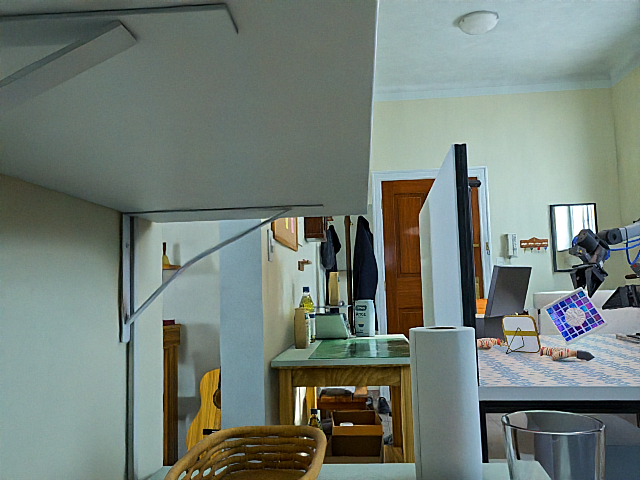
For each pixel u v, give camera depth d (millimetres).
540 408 1323
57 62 246
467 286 1359
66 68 253
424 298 2553
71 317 673
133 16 240
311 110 380
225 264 1947
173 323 3191
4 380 547
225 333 1927
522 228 5153
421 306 5165
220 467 813
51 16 242
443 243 1660
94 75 310
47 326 622
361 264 4114
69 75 259
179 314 3294
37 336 603
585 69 5083
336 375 2001
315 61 299
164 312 3302
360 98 359
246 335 1921
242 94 346
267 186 647
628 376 1424
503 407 1338
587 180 5146
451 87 5305
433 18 4018
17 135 420
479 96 5282
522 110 5242
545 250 5095
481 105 5274
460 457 749
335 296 2810
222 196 705
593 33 4361
